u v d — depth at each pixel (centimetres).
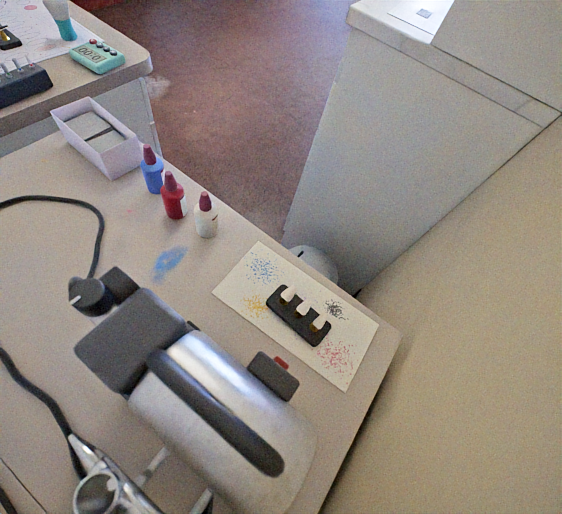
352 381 35.2
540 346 20.7
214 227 40.1
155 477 27.6
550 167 37.9
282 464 14.5
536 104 46.8
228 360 20.7
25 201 39.8
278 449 17.2
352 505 27.8
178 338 20.2
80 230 39.0
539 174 39.5
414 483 22.7
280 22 239.2
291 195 145.8
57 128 53.5
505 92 48.2
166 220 42.1
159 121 156.5
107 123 44.8
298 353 35.7
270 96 184.7
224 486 16.8
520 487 15.6
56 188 41.6
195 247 40.7
